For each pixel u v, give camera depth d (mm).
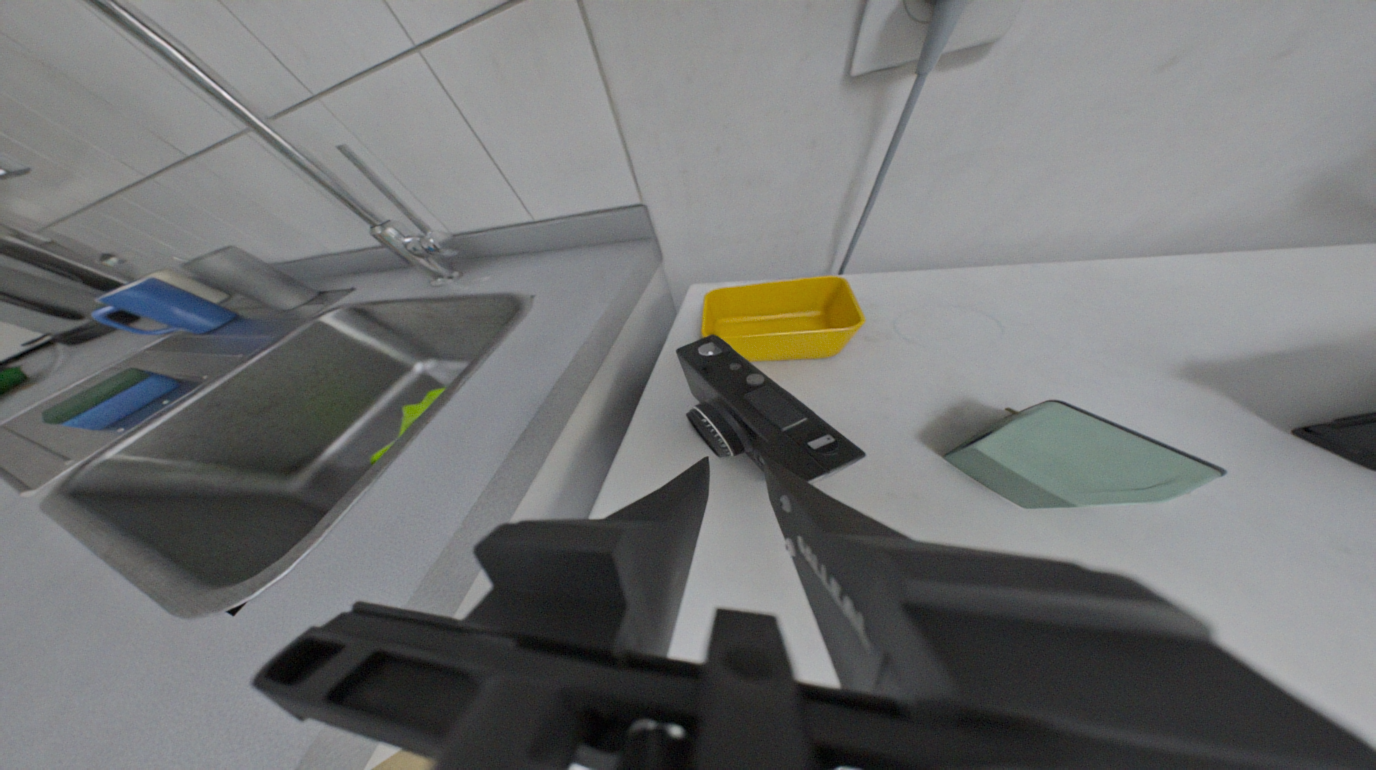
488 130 273
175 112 315
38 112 349
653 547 61
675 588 74
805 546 72
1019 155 224
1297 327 180
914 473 175
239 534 248
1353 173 200
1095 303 222
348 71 251
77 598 183
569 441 247
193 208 459
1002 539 147
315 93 272
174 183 416
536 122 259
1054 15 167
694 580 164
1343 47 159
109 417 331
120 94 308
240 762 112
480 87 243
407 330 456
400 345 501
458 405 223
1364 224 223
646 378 392
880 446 189
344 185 294
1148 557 132
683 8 189
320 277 573
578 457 263
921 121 217
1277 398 160
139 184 432
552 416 216
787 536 87
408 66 239
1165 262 232
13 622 181
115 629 162
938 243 297
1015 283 252
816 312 274
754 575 160
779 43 195
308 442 425
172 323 463
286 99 281
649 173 288
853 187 265
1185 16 159
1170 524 138
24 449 344
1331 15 152
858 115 221
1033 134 212
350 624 57
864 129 227
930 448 182
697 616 154
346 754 122
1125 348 195
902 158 239
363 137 302
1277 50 163
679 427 232
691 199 303
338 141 311
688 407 243
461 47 222
